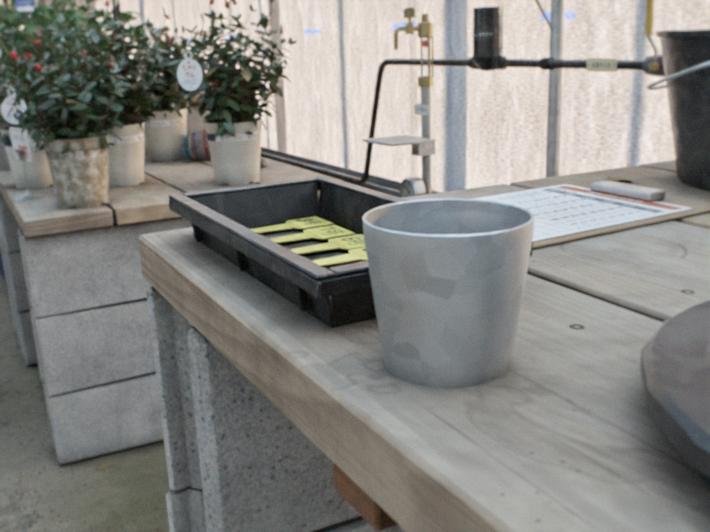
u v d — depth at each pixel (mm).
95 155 1718
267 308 446
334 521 612
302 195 656
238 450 555
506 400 322
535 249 551
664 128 1381
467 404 320
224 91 1871
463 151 1951
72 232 1703
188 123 2675
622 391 326
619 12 1432
